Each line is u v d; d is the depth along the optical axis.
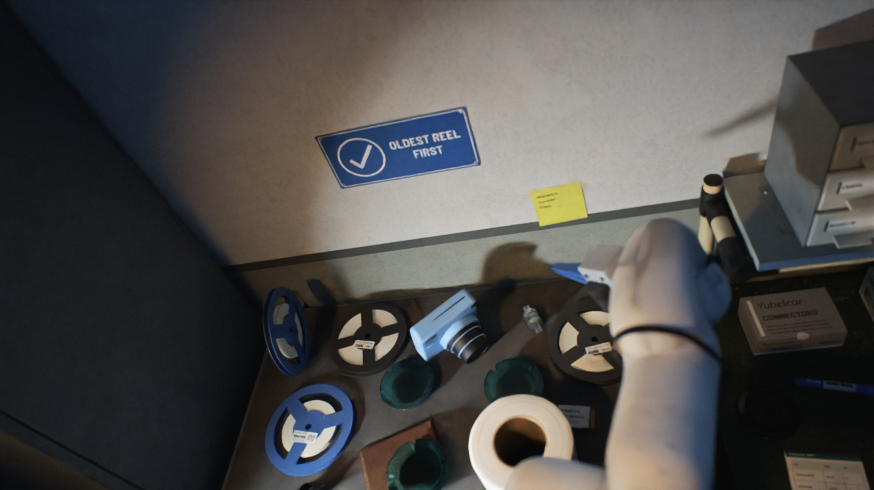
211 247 1.137
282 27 0.776
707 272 0.543
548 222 1.028
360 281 1.191
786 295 1.004
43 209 0.778
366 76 0.826
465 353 0.992
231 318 1.171
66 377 0.776
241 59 0.816
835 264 0.770
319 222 1.064
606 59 0.785
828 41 0.745
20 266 0.733
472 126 0.882
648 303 0.468
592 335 0.987
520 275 1.147
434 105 0.857
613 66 0.792
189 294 1.053
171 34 0.792
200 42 0.799
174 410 0.972
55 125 0.815
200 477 1.010
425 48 0.788
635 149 0.897
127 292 0.906
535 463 0.501
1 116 0.734
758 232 0.803
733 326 1.044
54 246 0.787
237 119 0.896
